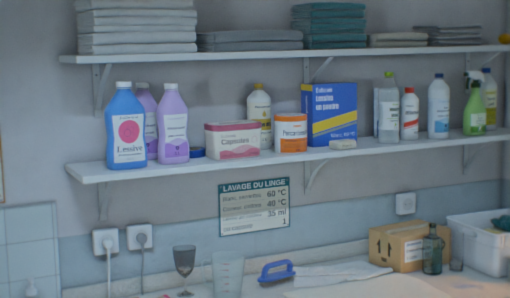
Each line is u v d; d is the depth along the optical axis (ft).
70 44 7.614
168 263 8.407
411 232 8.924
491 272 8.572
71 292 7.871
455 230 9.131
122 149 7.224
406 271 8.761
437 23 9.779
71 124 7.715
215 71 8.395
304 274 8.700
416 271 8.847
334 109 8.621
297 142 8.094
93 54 6.960
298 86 8.918
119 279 8.159
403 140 9.021
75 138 7.752
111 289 8.073
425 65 9.770
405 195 9.741
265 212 8.895
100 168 7.385
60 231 7.795
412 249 8.776
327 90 8.551
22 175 7.547
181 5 7.284
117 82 7.217
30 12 7.395
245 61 8.553
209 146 7.842
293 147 8.090
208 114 8.418
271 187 8.892
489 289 8.166
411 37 8.704
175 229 8.397
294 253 9.108
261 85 8.436
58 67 7.585
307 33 8.164
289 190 9.014
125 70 7.913
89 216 7.920
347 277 8.413
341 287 8.277
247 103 8.456
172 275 8.388
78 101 7.721
